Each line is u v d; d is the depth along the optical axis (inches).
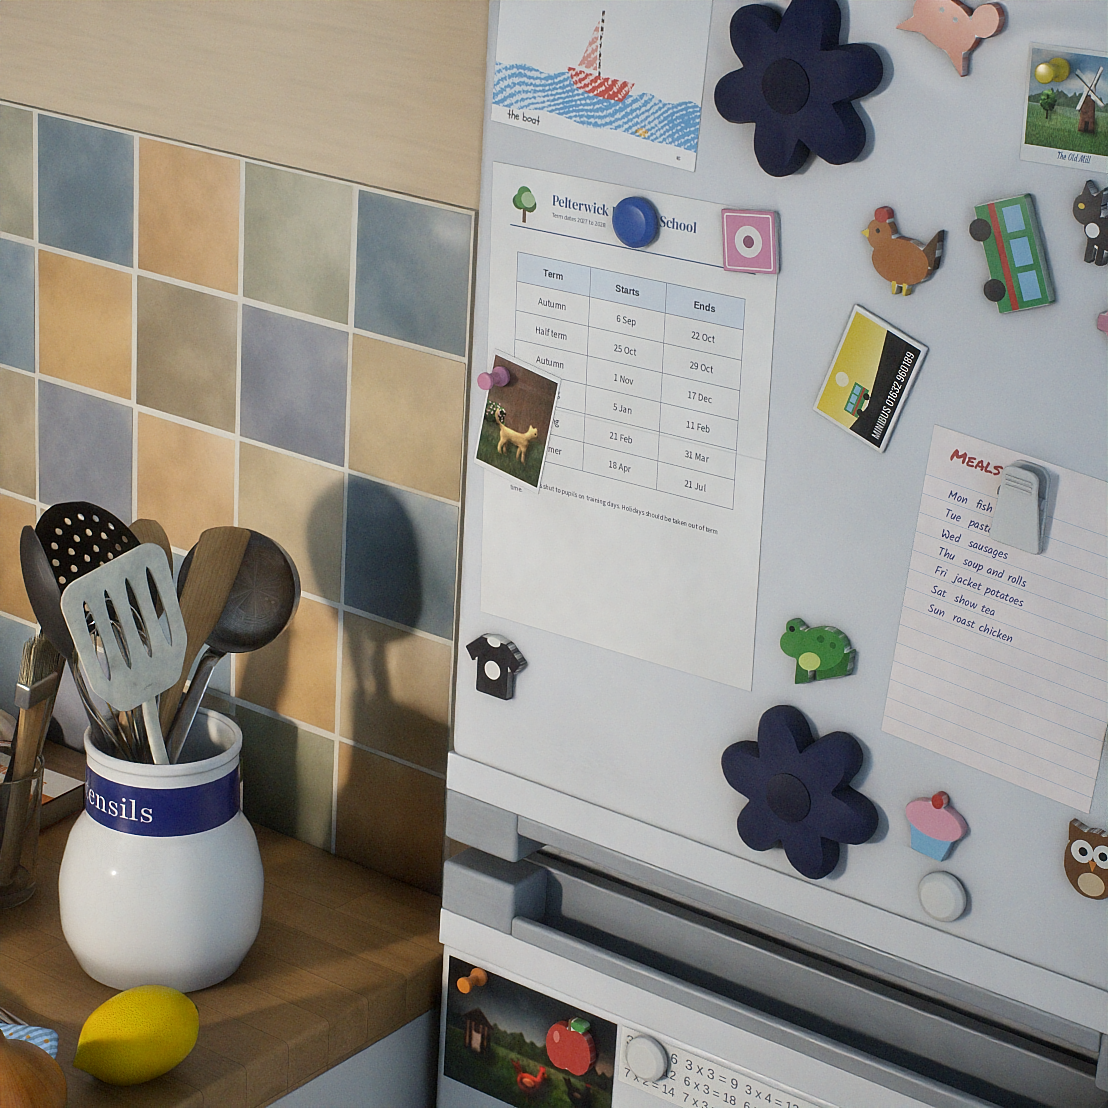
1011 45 59.64
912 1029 69.33
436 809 80.45
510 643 71.77
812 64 61.77
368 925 79.19
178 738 75.99
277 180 78.21
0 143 84.34
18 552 88.32
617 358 67.71
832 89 61.64
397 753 80.87
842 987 70.28
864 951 67.68
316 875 81.84
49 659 76.55
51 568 74.64
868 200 62.60
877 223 62.33
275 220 78.62
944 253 61.81
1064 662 62.52
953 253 61.67
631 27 65.15
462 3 73.32
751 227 64.37
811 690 66.77
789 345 64.76
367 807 82.06
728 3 63.48
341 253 77.48
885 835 66.53
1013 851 64.54
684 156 65.15
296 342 79.25
